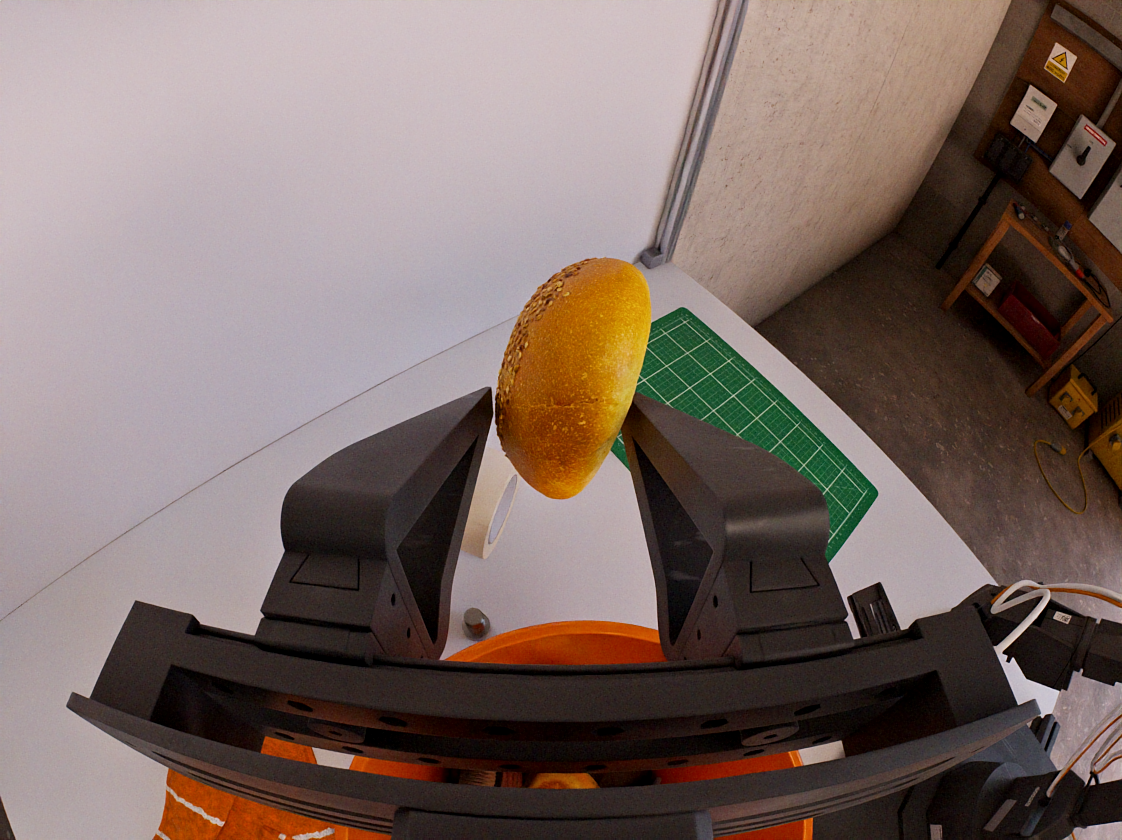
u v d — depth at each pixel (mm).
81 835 263
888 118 1309
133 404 403
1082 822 165
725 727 60
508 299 720
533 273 712
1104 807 149
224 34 238
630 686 59
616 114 563
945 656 56
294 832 345
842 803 57
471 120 450
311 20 274
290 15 260
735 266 1362
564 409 112
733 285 1463
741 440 98
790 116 927
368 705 56
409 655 82
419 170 460
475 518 466
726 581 71
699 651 81
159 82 230
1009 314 2034
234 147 315
